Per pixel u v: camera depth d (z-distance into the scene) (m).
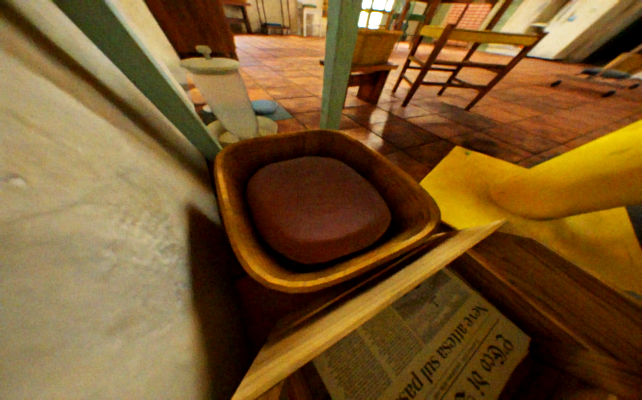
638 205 0.425
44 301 0.076
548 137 0.689
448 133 0.661
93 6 0.154
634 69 1.287
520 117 0.836
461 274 0.271
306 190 0.339
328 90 0.338
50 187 0.100
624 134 0.234
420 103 0.896
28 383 0.063
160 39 1.011
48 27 0.164
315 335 0.119
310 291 0.155
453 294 0.237
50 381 0.068
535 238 0.165
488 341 0.203
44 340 0.071
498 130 0.709
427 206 0.255
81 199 0.113
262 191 0.315
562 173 0.284
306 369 0.193
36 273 0.078
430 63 0.653
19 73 0.116
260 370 0.107
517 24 2.950
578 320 0.167
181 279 0.159
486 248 0.212
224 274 0.237
